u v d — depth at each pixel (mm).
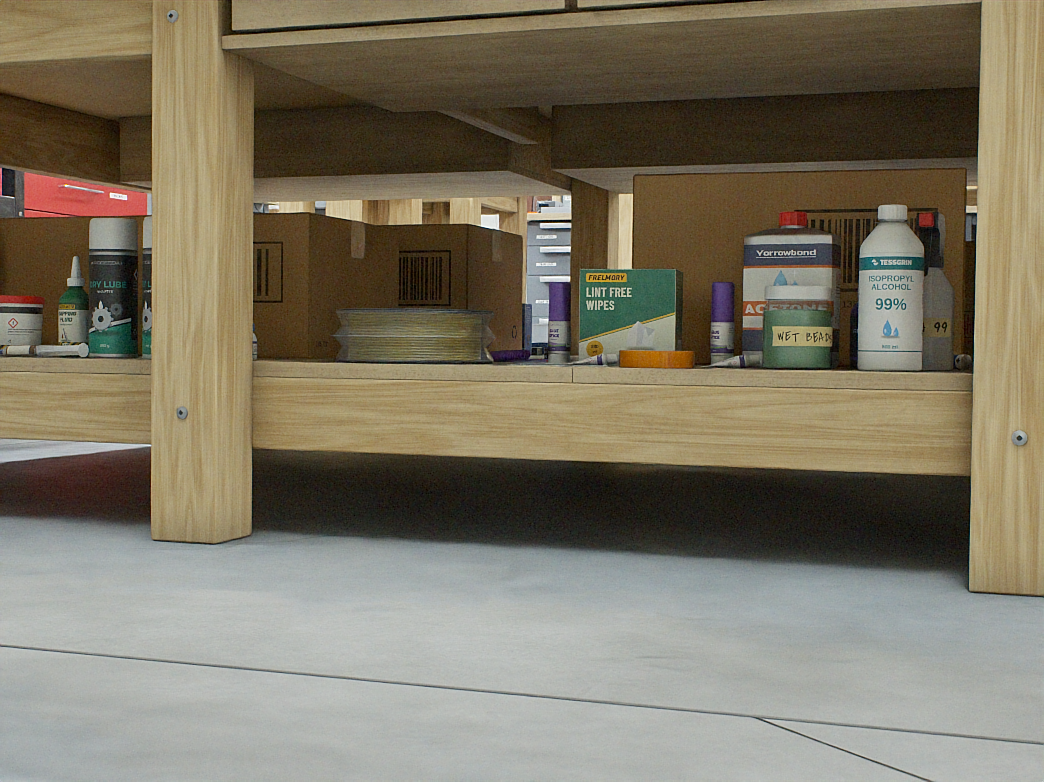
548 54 1742
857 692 1038
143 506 2139
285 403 1808
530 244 7123
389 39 1665
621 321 1831
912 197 1930
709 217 2005
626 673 1090
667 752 880
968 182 3037
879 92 2686
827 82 1905
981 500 1459
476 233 2690
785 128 2743
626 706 991
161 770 832
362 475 2672
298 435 1804
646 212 2028
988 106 1446
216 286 1736
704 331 2011
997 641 1225
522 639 1211
